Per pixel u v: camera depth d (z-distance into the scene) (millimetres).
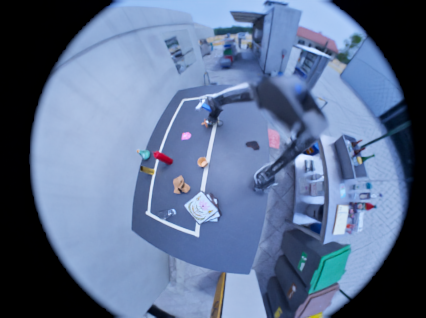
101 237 247
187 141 736
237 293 431
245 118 750
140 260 510
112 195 454
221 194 579
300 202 1001
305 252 484
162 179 654
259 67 2881
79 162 207
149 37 345
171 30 489
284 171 1420
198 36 2545
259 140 670
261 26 2399
